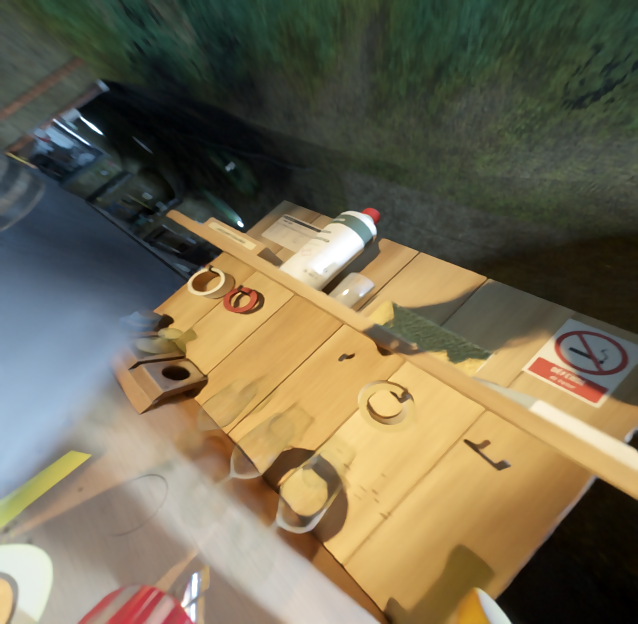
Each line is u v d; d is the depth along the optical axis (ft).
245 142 6.634
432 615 0.670
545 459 0.738
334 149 4.519
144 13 3.376
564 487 0.704
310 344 1.082
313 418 0.954
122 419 0.800
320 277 0.875
